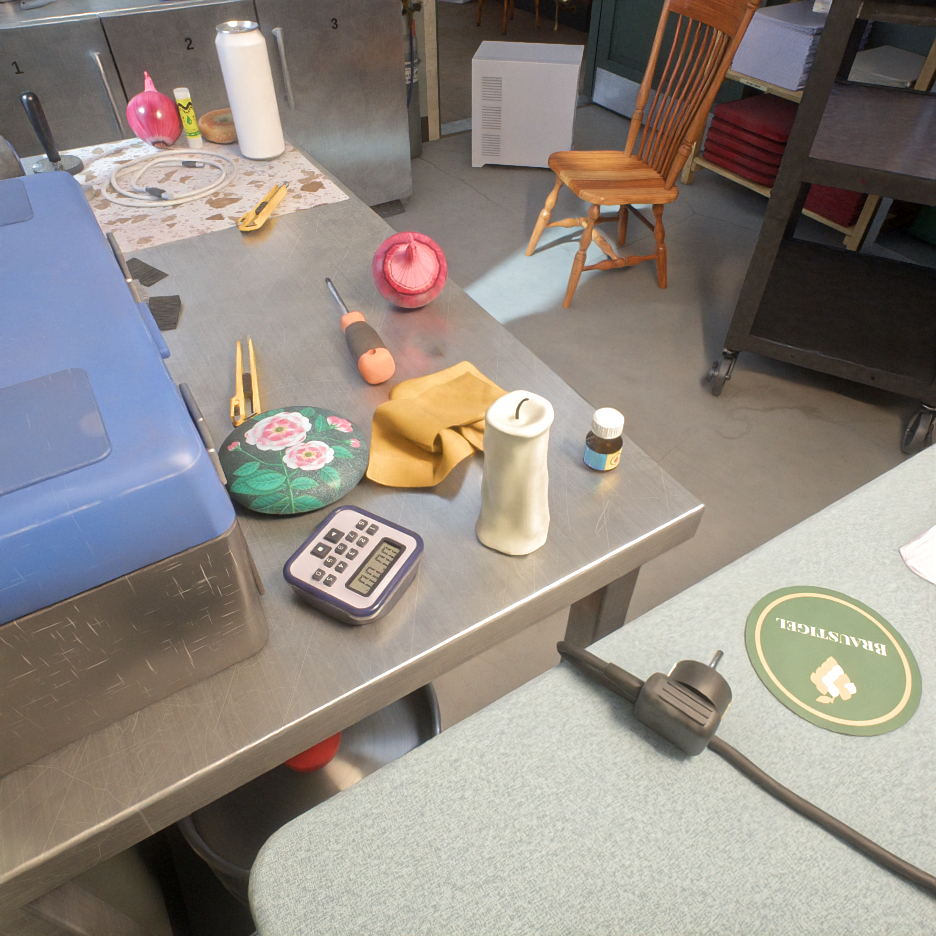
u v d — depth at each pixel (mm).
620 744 398
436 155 3292
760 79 2615
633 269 2524
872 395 2007
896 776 385
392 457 563
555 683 425
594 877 349
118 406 335
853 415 1943
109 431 322
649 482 546
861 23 1855
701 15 2054
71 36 1959
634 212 2432
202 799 402
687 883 348
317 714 412
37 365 358
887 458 1820
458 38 4795
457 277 2482
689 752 386
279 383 635
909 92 1885
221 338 686
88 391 340
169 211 886
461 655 464
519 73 2880
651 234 2720
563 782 383
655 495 536
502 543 489
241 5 2127
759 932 333
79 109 2074
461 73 4219
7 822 367
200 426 381
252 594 399
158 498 314
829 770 387
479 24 5021
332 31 2307
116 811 371
